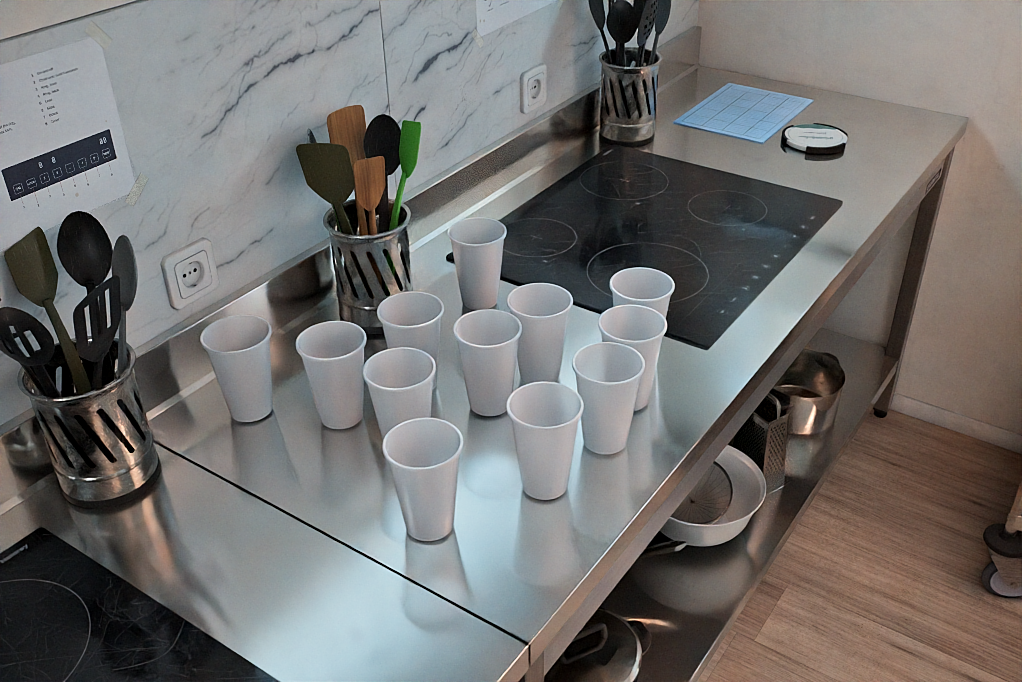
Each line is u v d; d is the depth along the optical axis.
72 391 1.333
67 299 1.315
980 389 2.664
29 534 1.261
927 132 2.271
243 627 1.142
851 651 2.156
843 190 2.037
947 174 2.408
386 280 1.582
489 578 1.197
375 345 1.603
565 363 1.555
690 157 2.180
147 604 1.165
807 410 2.375
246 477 1.349
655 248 1.841
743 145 2.228
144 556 1.234
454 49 1.821
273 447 1.400
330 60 1.573
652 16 2.044
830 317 2.817
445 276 1.777
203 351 1.509
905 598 2.274
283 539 1.254
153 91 1.325
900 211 2.038
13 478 1.305
